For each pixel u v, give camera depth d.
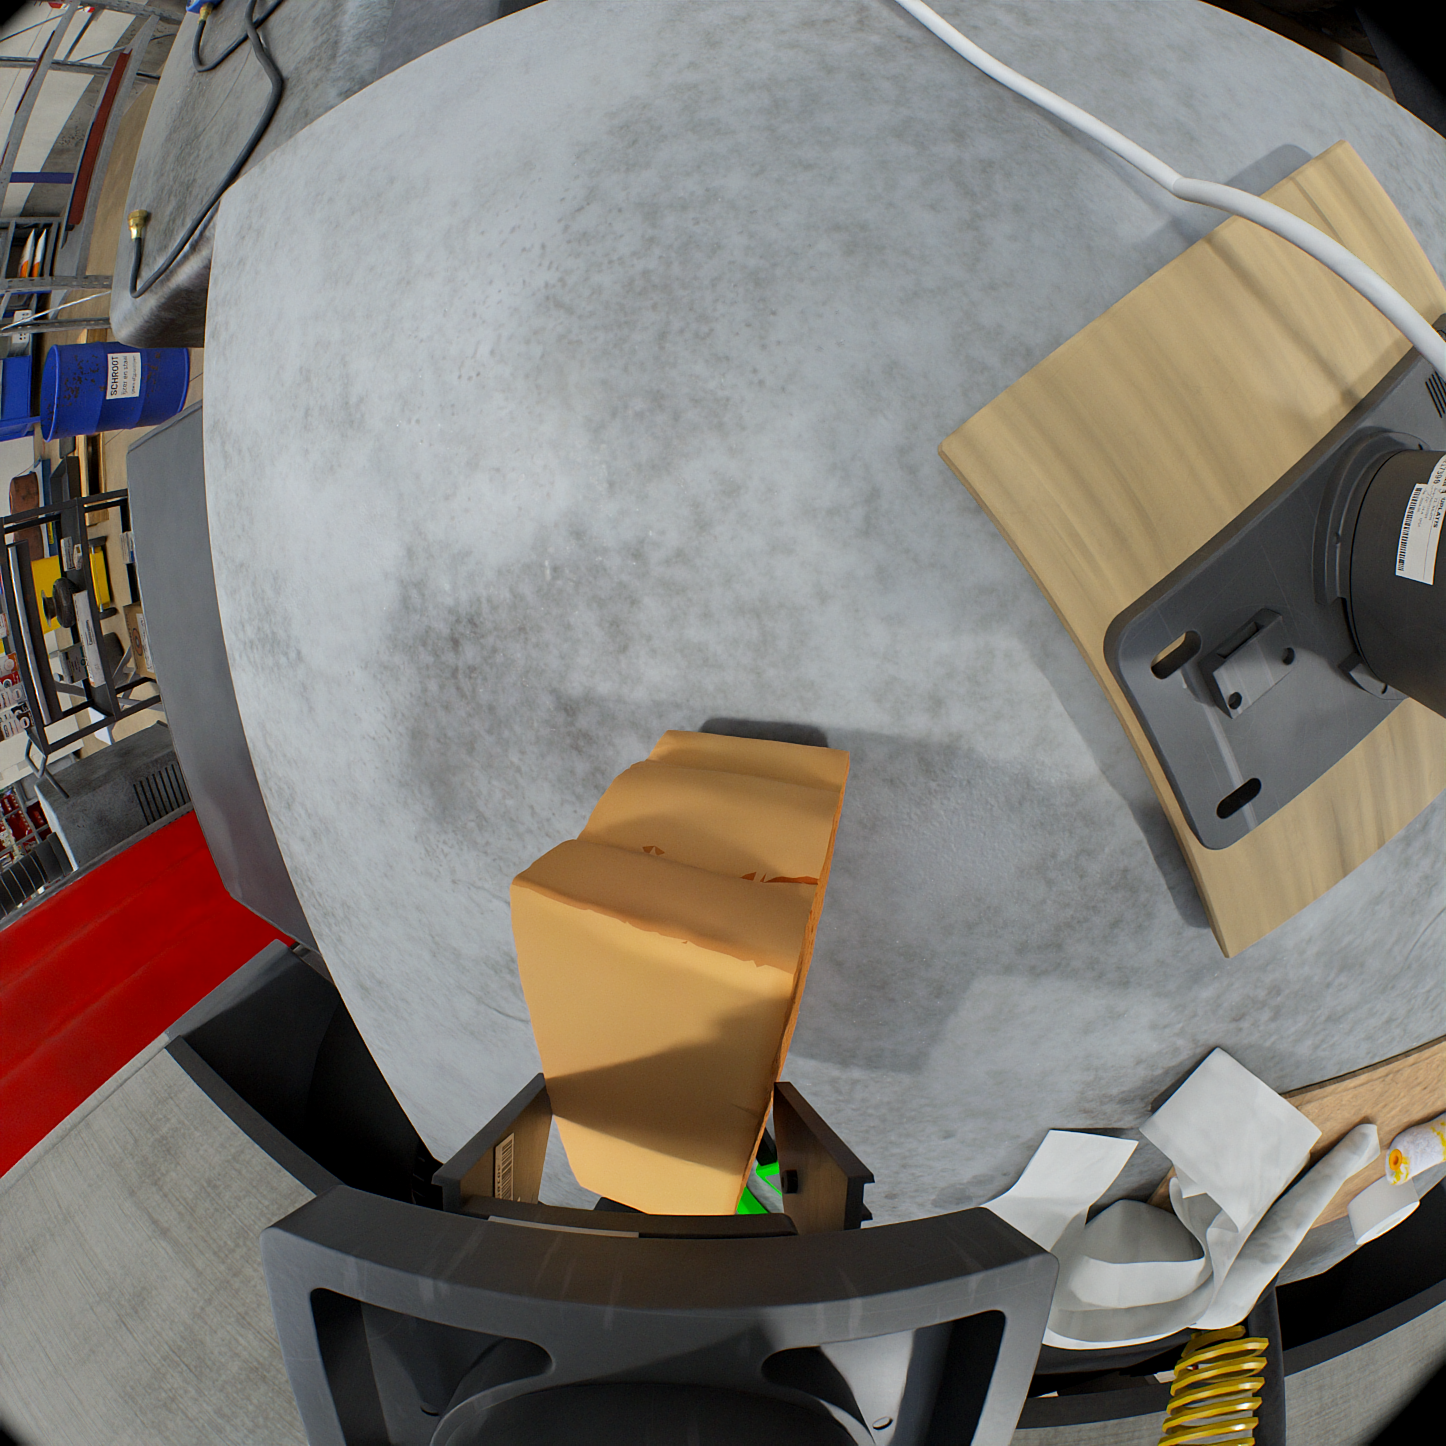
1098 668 0.126
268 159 0.150
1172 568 0.109
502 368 0.165
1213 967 0.154
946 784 0.169
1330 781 0.104
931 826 0.175
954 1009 0.198
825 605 0.162
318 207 0.156
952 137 0.095
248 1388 0.207
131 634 1.719
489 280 0.153
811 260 0.125
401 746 0.243
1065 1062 0.190
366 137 0.137
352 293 0.169
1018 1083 0.202
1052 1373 0.276
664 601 0.178
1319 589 0.084
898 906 0.189
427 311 0.164
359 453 0.195
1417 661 0.055
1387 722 0.090
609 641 0.189
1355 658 0.083
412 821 0.259
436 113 0.128
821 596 0.161
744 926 0.097
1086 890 0.164
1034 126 0.085
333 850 0.300
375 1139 0.828
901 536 0.148
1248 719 0.104
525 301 0.153
